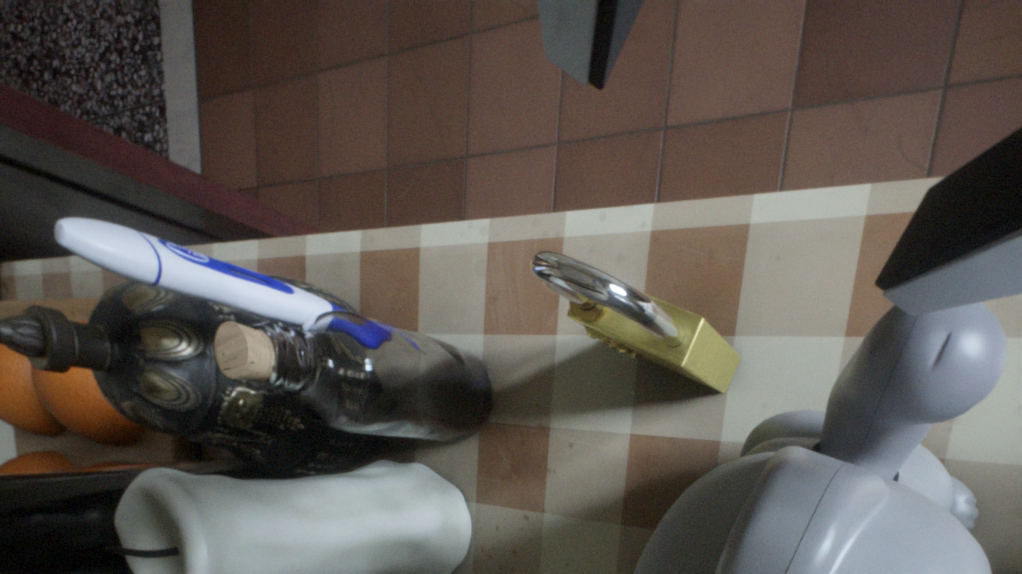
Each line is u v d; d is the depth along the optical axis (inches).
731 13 33.18
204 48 51.22
